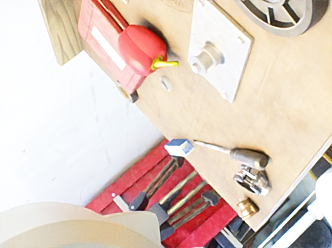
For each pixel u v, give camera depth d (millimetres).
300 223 1699
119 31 981
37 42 1235
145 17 910
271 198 987
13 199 1797
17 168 1645
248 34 678
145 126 2218
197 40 790
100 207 2322
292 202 3413
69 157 1877
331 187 1249
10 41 1160
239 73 752
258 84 747
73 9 1198
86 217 114
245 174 920
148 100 1197
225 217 2316
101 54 1140
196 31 774
